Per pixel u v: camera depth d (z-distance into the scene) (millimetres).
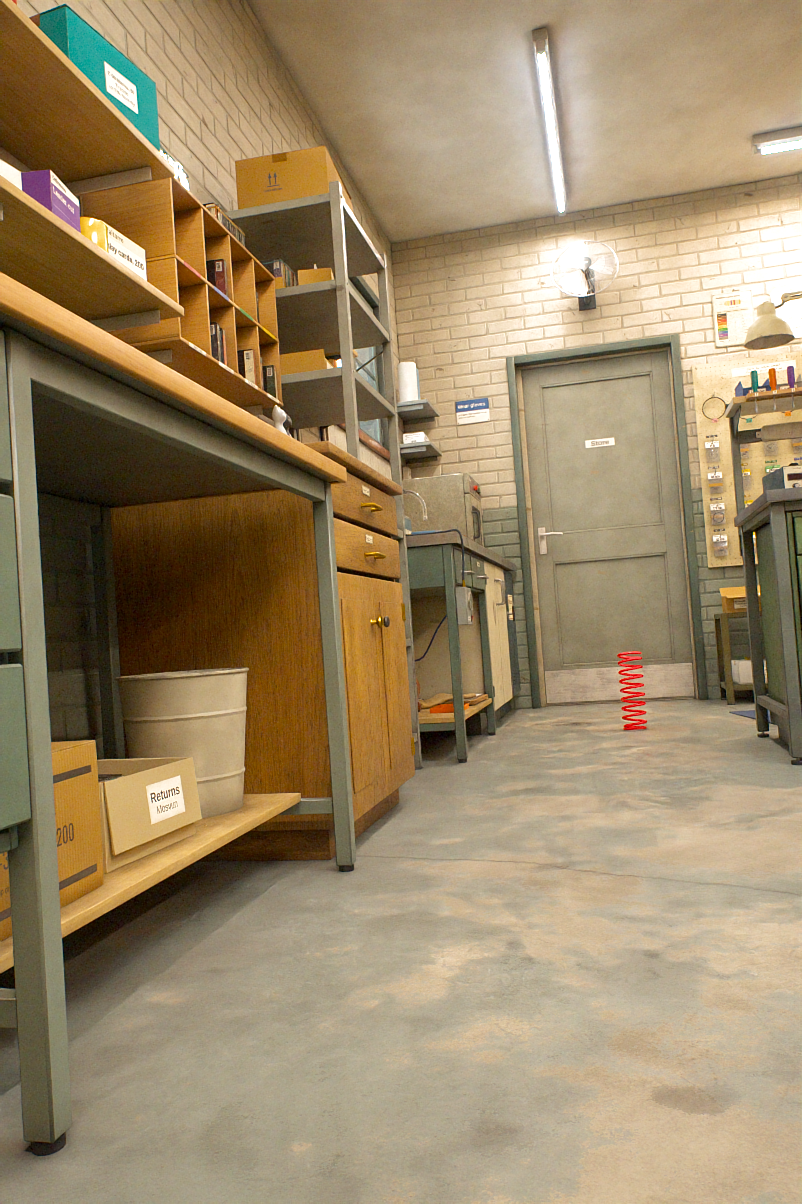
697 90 4165
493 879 1738
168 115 2660
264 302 2743
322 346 3281
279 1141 874
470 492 4979
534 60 3861
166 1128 913
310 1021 1146
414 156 4567
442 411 5473
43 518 1925
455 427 5453
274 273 2836
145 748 1677
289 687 1994
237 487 1927
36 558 917
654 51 3857
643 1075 952
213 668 2036
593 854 1873
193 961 1397
